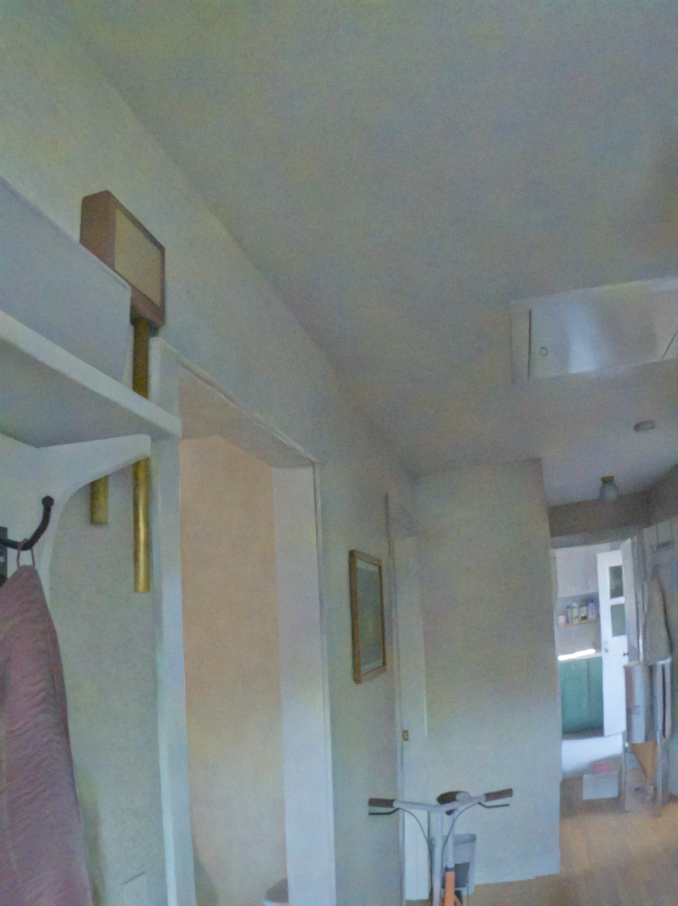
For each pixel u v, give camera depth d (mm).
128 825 954
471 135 1375
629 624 6716
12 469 814
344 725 2231
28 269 607
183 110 1281
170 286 1359
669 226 1696
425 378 2793
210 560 3304
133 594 1087
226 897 2886
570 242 1791
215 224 1630
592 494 6130
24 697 692
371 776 2547
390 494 3587
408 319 2246
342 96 1265
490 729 4032
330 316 2201
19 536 809
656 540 5289
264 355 1868
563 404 3252
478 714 4080
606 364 2694
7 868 607
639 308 2175
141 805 1000
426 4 1047
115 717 979
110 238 1047
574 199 1593
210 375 1447
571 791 5501
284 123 1335
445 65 1183
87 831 856
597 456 4495
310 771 1982
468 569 4318
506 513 4321
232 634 3188
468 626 4235
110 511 1056
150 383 1235
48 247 640
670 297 2094
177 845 1048
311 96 1263
